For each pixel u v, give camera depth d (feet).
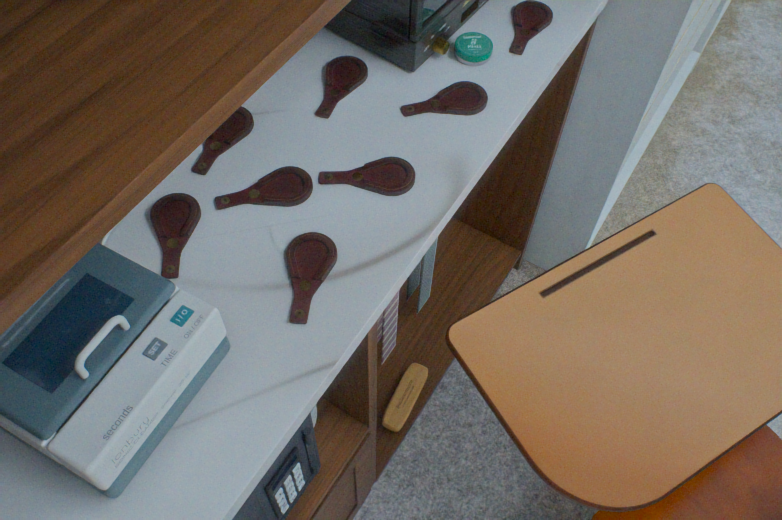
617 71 4.611
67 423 2.278
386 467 5.530
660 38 4.282
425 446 5.626
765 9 8.665
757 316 3.737
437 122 3.483
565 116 4.947
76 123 1.524
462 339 3.559
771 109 7.737
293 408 2.670
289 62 3.695
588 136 5.134
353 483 4.505
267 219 3.144
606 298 3.729
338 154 3.358
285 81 3.618
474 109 3.492
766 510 4.069
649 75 4.504
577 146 5.259
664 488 3.262
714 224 4.009
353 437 4.066
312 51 3.744
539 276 3.768
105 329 2.292
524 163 5.477
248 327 2.851
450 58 3.735
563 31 3.869
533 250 6.441
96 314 2.424
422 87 3.613
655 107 6.079
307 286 2.937
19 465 2.534
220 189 3.231
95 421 2.281
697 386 3.520
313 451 3.670
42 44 1.657
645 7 4.193
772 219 6.920
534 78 3.665
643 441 3.364
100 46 1.657
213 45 1.667
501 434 5.692
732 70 8.062
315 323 2.867
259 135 3.414
